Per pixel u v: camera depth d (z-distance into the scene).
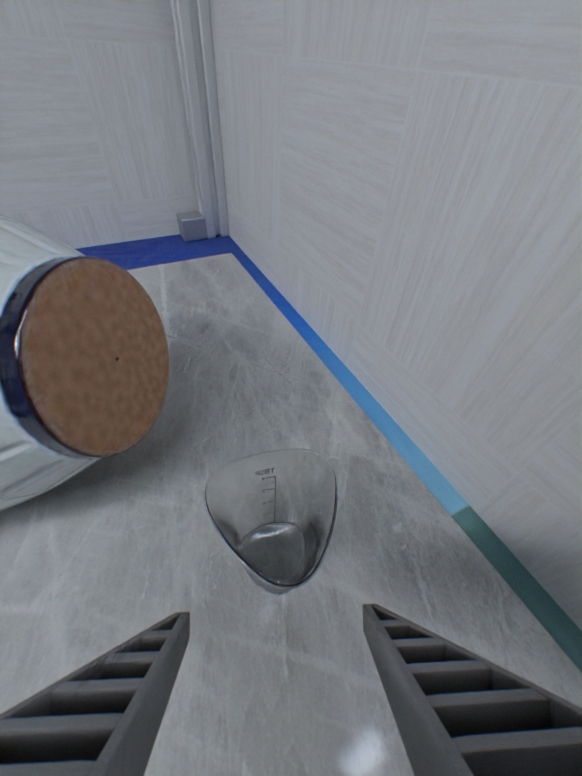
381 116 0.218
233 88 0.399
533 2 0.134
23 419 0.130
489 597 0.209
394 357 0.281
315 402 0.317
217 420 0.296
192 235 0.556
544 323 0.168
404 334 0.262
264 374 0.340
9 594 0.197
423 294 0.232
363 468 0.269
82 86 0.410
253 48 0.332
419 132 0.197
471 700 0.065
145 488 0.248
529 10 0.136
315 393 0.325
